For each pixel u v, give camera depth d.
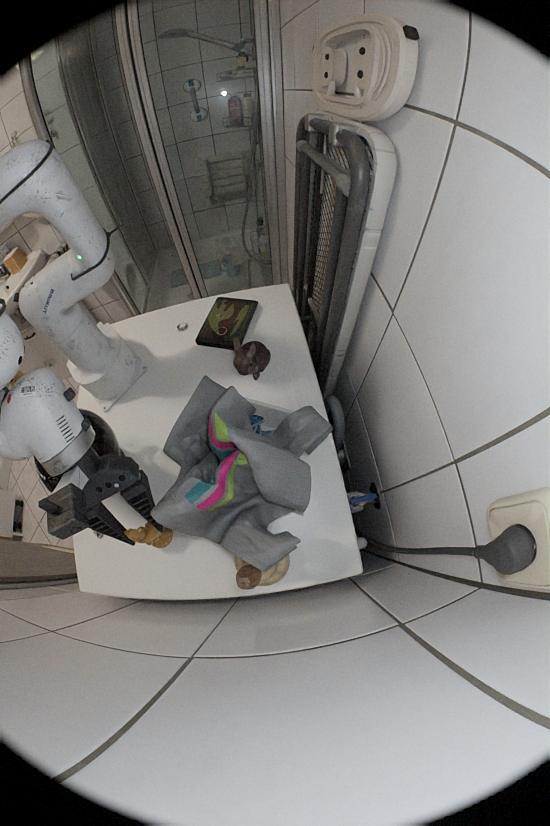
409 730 0.053
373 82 0.123
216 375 0.493
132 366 0.481
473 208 0.139
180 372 0.499
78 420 0.241
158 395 0.480
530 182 0.077
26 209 0.126
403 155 0.183
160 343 0.529
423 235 0.216
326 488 0.410
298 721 0.081
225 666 0.161
